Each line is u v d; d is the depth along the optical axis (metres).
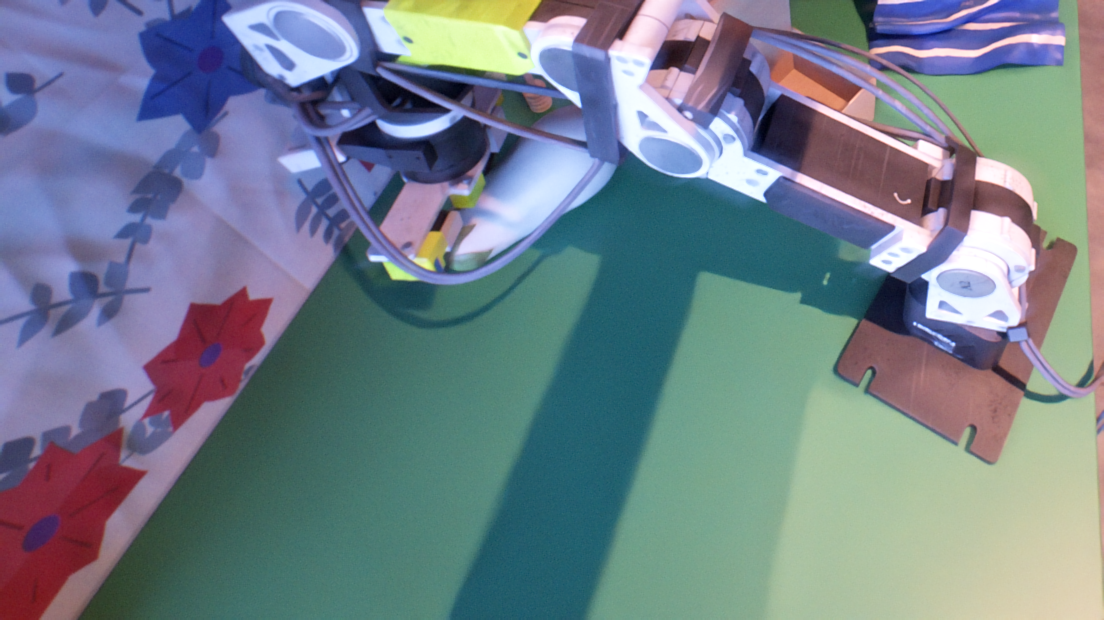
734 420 0.521
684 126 0.398
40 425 0.400
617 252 0.602
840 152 0.460
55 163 0.390
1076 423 0.530
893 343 0.554
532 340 0.551
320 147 0.435
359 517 0.471
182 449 0.482
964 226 0.444
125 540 0.454
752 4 0.627
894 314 0.570
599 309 0.569
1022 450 0.516
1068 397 0.542
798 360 0.551
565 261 0.594
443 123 0.477
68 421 0.414
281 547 0.459
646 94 0.380
